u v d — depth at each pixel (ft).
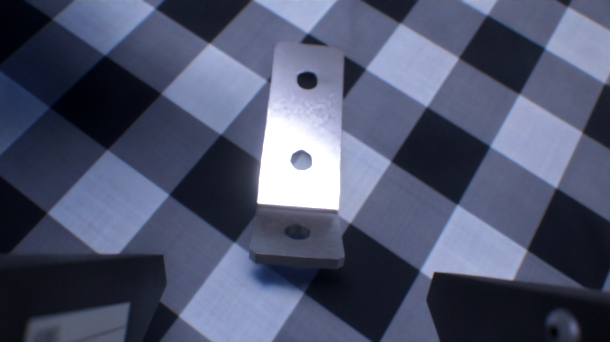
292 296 0.633
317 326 0.621
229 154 0.705
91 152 0.688
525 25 0.849
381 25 0.822
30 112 0.704
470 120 0.762
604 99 0.801
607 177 0.743
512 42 0.832
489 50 0.820
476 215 0.700
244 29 0.794
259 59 0.774
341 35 0.806
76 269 0.222
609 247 0.697
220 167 0.696
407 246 0.673
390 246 0.671
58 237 0.637
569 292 0.209
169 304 0.616
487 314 0.268
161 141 0.704
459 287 0.316
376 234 0.676
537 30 0.847
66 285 0.212
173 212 0.664
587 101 0.796
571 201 0.721
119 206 0.661
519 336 0.229
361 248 0.666
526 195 0.719
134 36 0.771
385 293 0.645
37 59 0.740
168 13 0.794
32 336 0.184
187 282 0.629
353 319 0.628
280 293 0.633
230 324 0.613
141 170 0.684
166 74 0.749
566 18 0.864
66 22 0.771
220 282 0.632
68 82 0.729
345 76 0.775
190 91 0.740
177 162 0.693
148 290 0.338
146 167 0.686
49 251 0.629
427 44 0.814
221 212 0.670
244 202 0.678
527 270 0.674
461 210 0.701
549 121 0.774
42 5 0.780
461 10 0.850
